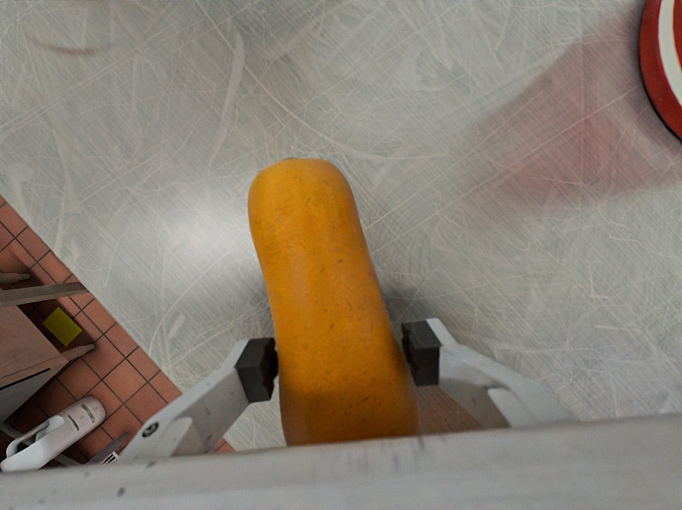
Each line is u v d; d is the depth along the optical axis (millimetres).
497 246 122
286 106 122
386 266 122
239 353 81
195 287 122
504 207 122
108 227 122
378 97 122
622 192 122
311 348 72
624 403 123
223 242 122
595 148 122
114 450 953
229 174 122
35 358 807
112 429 1027
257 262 122
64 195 122
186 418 58
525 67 121
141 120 122
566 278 122
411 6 121
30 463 789
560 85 122
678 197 122
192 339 122
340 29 121
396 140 122
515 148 122
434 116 122
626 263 122
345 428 66
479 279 122
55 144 122
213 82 121
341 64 121
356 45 121
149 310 122
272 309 83
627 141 122
